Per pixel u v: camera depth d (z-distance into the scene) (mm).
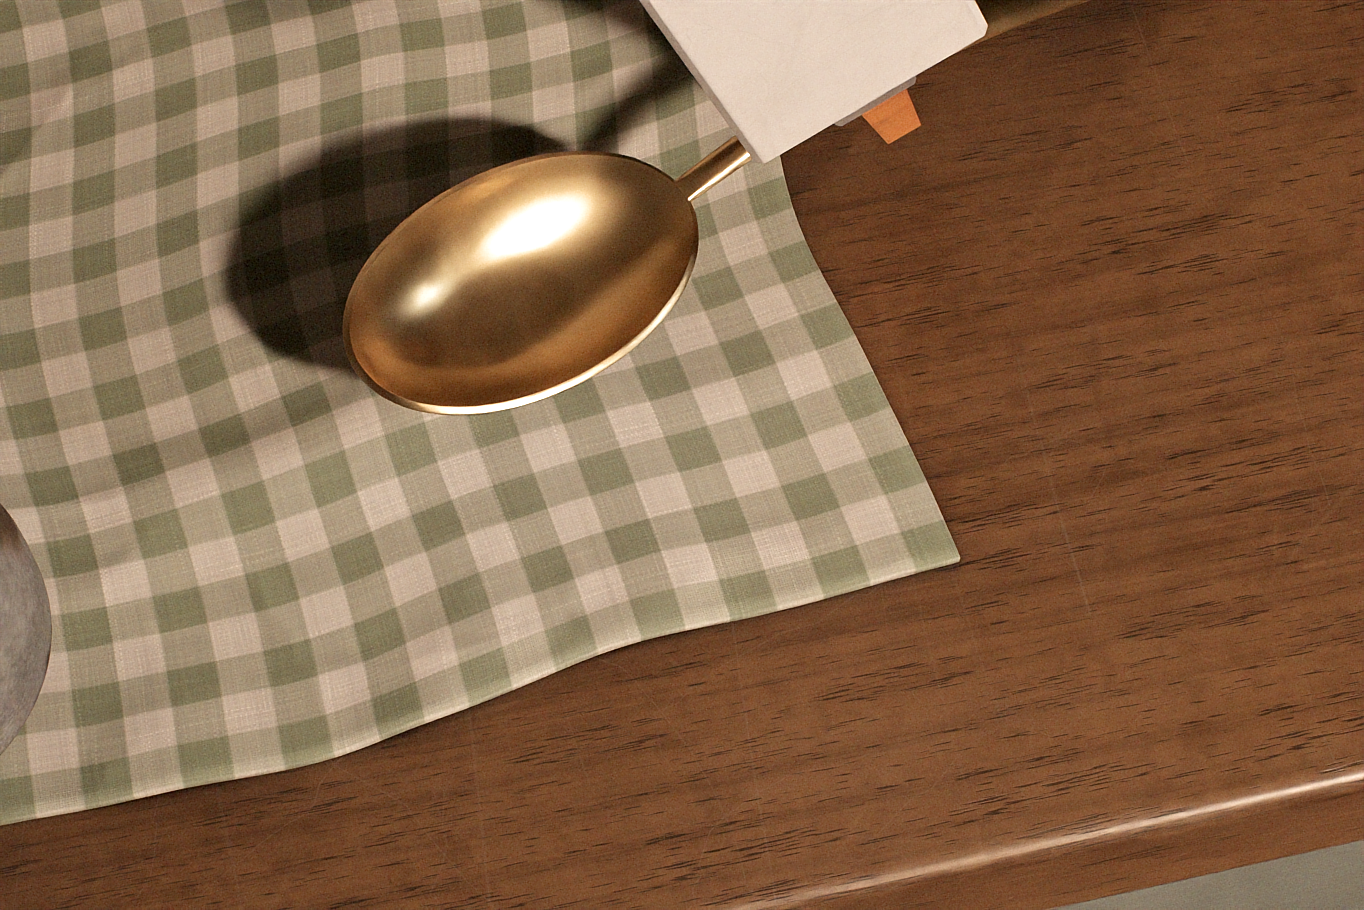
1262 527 716
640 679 697
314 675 696
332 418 728
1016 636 702
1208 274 752
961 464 725
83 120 776
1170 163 769
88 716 691
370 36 787
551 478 723
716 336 742
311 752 686
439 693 692
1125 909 798
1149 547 714
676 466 724
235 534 714
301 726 689
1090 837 679
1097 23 792
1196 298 749
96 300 749
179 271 753
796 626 704
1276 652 700
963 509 719
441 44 787
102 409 733
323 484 720
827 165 769
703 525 715
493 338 729
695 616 702
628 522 716
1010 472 724
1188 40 789
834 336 741
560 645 699
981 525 717
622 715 693
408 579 709
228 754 685
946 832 678
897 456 724
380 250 715
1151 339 743
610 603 704
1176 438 729
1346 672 697
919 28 619
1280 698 694
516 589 707
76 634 702
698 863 674
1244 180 766
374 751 688
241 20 792
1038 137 773
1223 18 792
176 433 729
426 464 724
